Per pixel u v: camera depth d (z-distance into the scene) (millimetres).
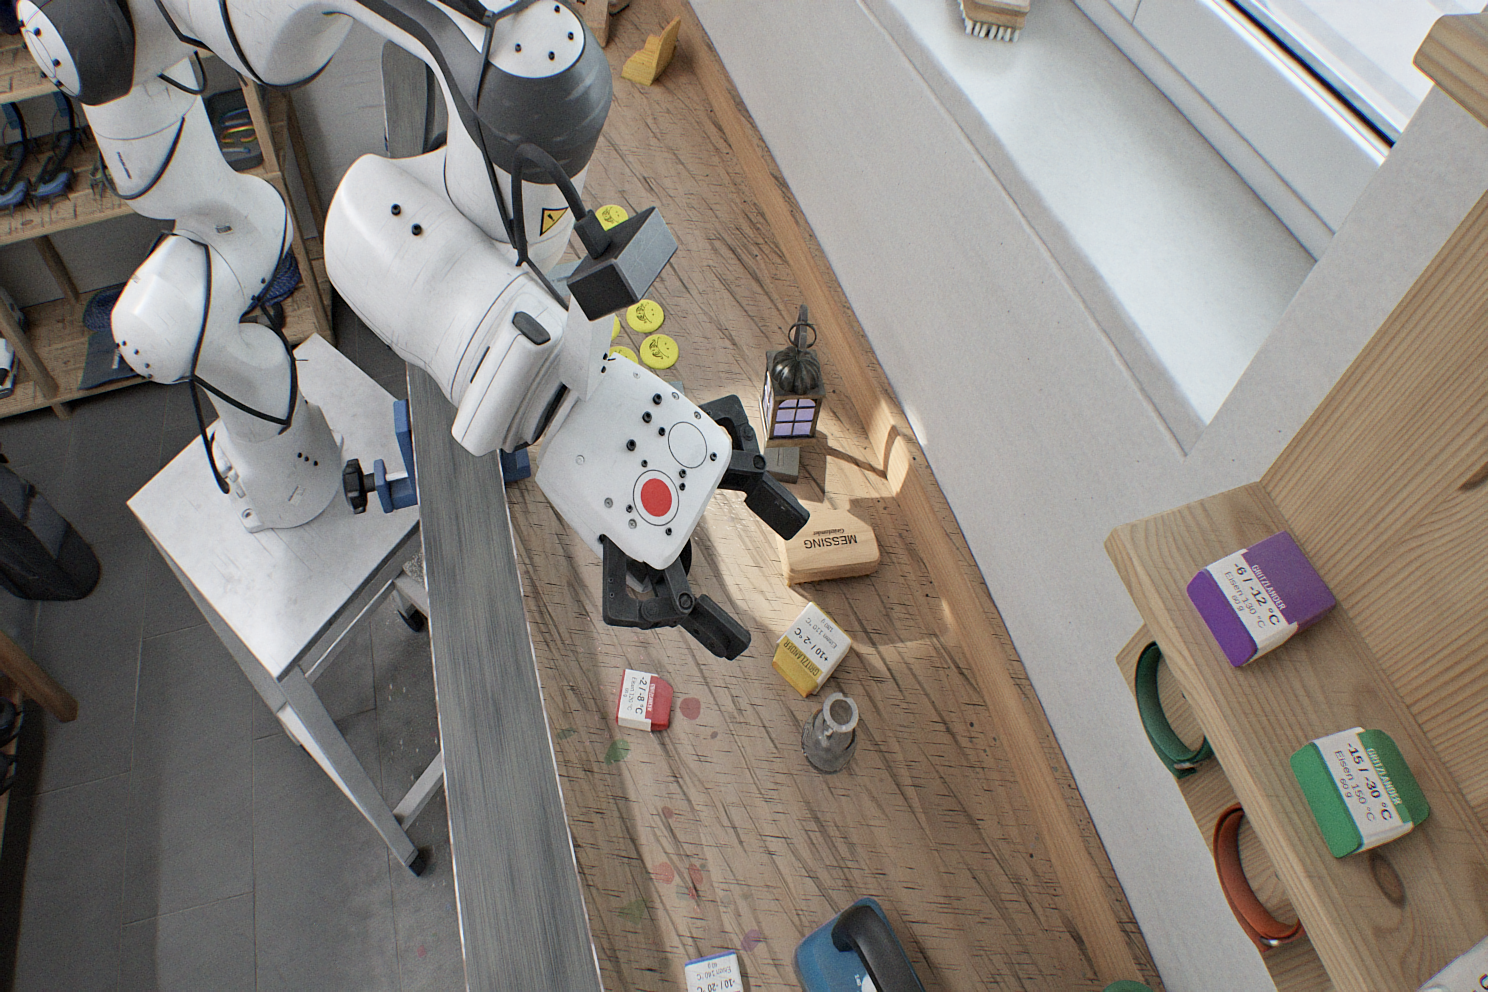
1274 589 437
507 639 775
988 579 899
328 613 1057
